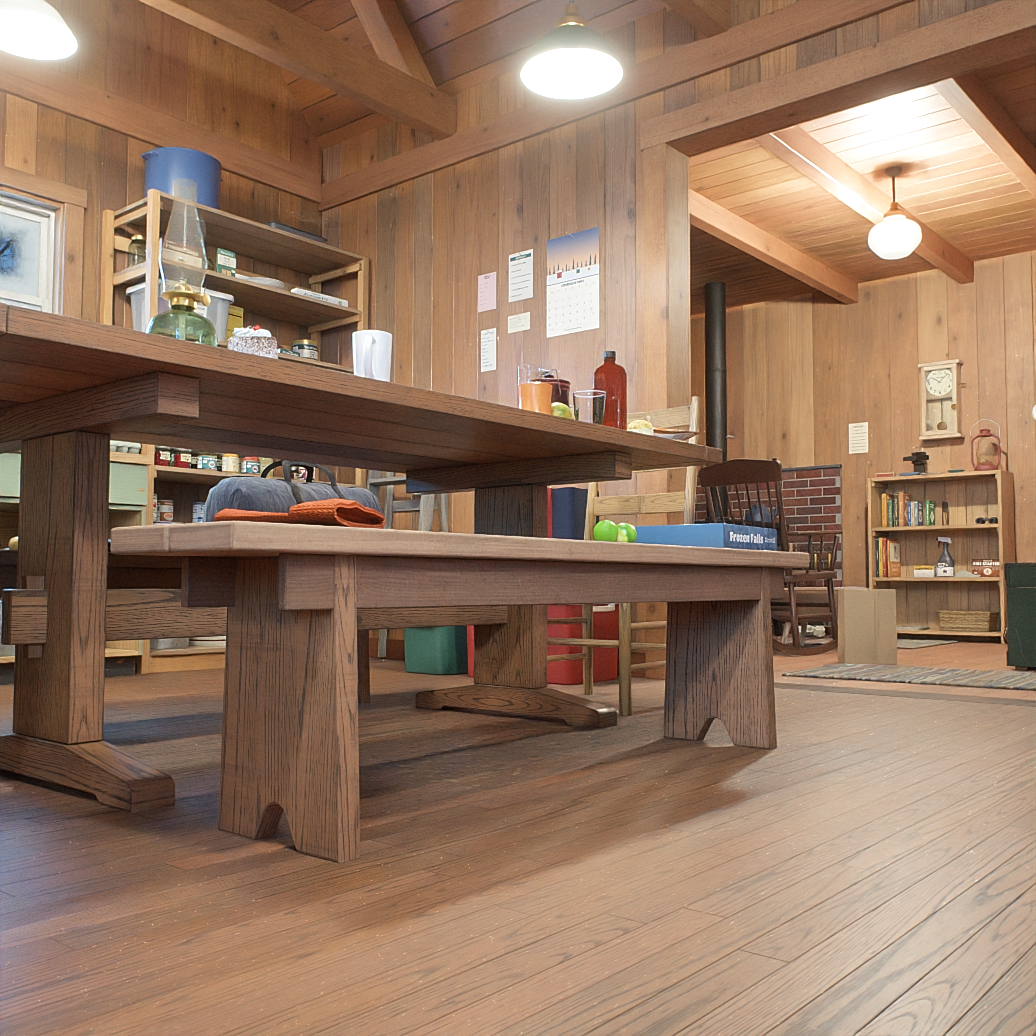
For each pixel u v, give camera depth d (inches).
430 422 87.50
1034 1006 36.13
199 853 56.26
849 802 69.78
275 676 58.37
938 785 75.74
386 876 51.92
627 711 115.06
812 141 198.32
